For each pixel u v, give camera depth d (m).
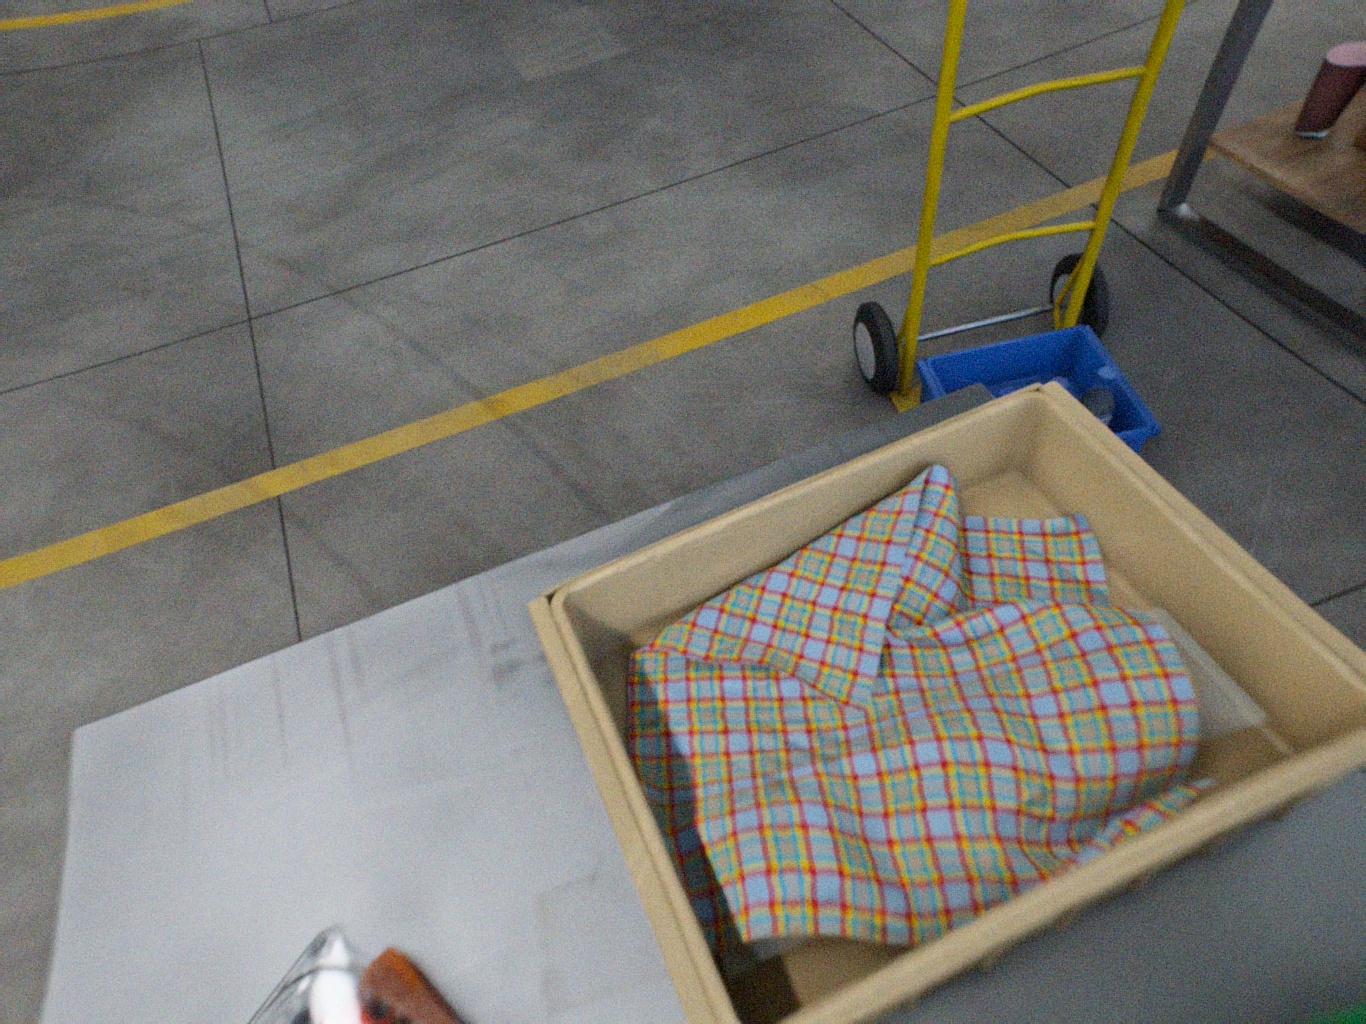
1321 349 1.955
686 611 0.691
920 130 2.645
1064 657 0.599
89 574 1.946
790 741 0.619
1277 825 0.572
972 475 0.723
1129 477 0.622
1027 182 2.434
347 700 0.696
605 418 2.069
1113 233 2.265
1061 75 2.732
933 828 0.538
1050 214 2.339
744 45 3.077
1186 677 0.567
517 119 2.942
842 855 0.526
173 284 2.571
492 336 2.292
